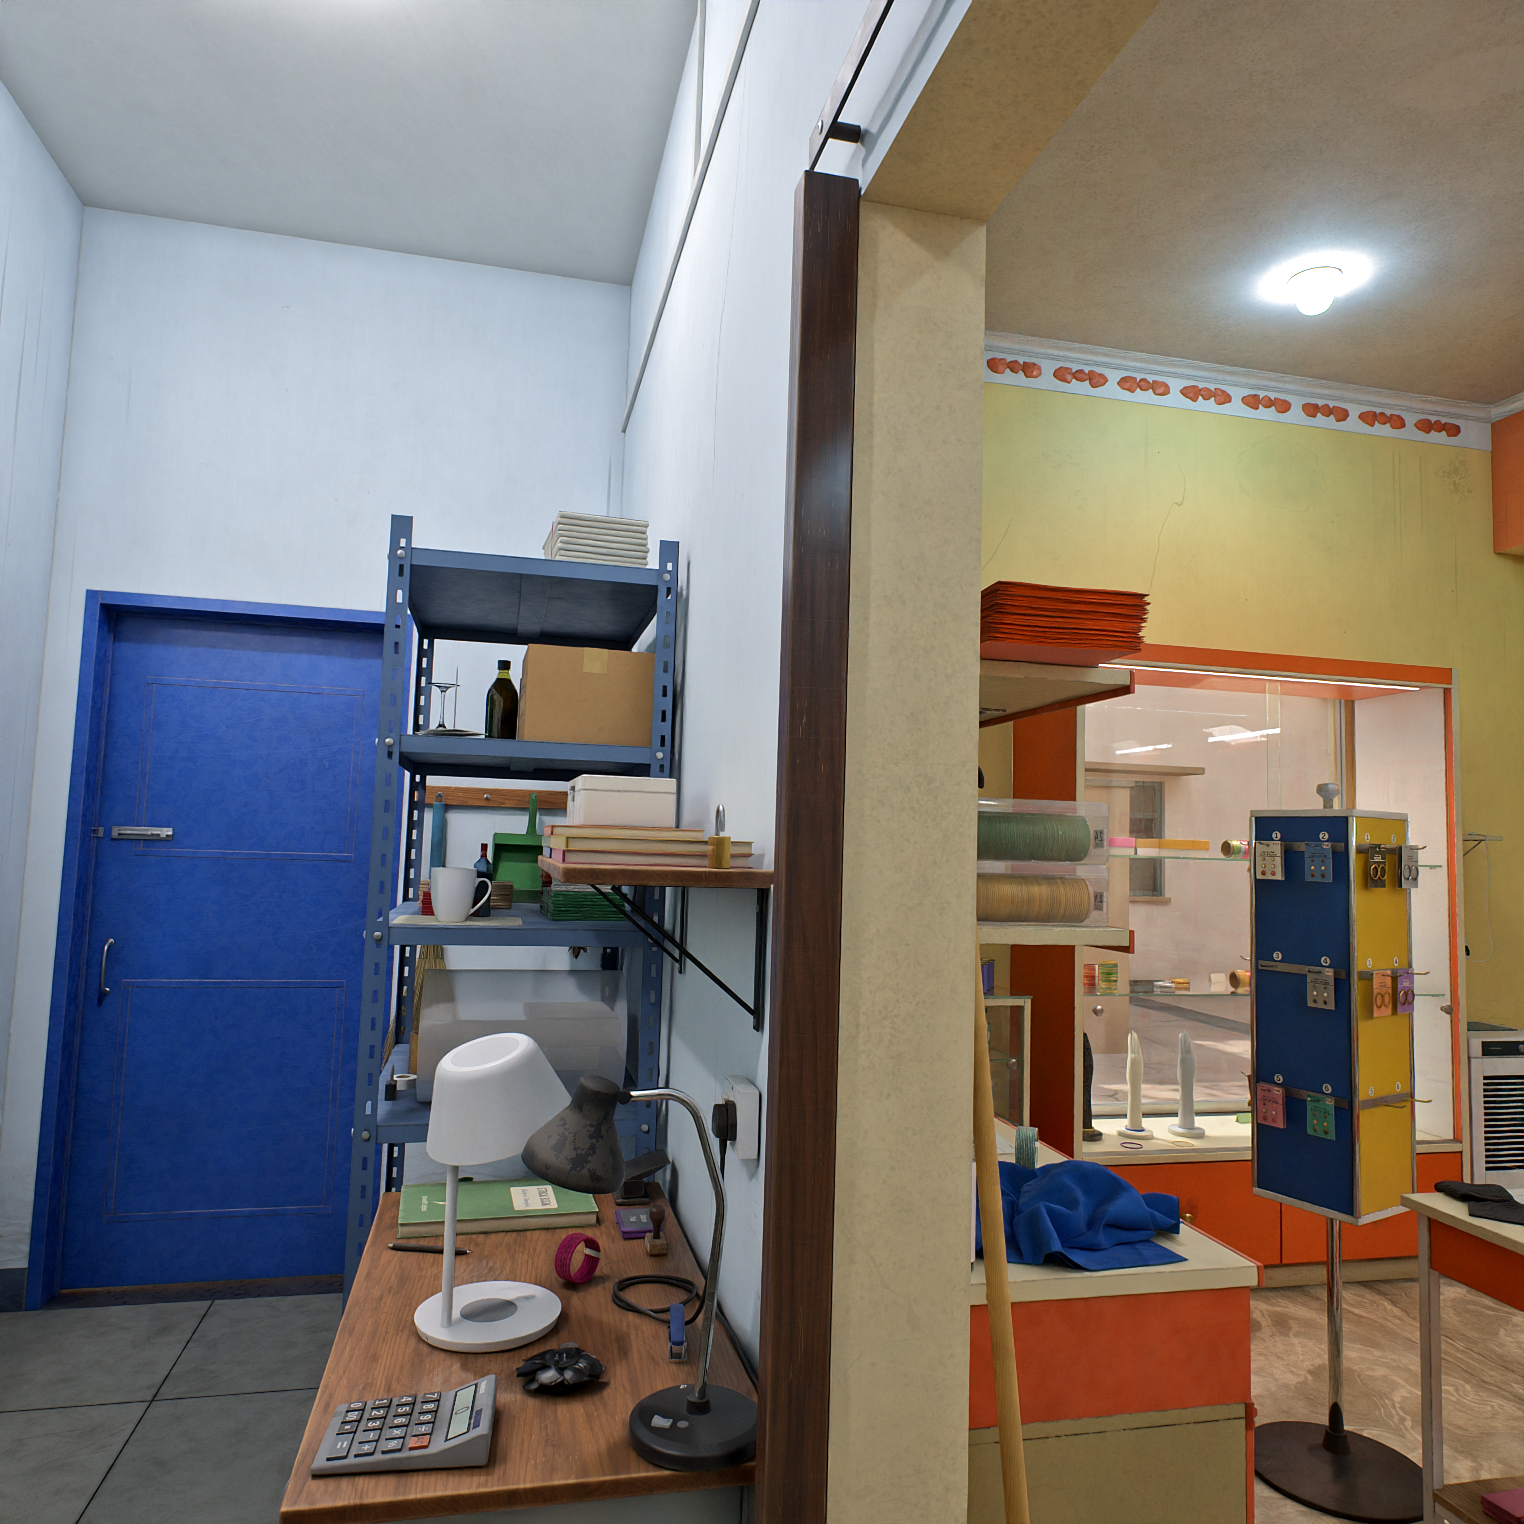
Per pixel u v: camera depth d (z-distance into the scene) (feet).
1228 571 13.923
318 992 11.426
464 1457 3.647
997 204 3.943
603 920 7.691
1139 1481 4.336
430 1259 5.447
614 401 12.249
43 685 10.712
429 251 11.788
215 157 10.258
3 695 9.923
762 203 5.595
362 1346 4.499
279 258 11.534
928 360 3.956
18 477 9.995
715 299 6.837
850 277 3.881
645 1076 6.950
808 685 3.730
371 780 11.708
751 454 5.545
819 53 4.613
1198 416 13.997
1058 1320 4.310
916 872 3.795
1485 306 12.233
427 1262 5.407
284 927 11.399
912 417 3.924
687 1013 6.520
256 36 8.678
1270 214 10.627
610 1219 6.106
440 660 11.599
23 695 10.334
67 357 10.932
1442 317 12.508
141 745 11.219
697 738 6.665
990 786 12.942
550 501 11.998
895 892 3.772
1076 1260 4.482
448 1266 4.599
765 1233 3.646
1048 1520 4.238
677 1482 3.677
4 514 9.759
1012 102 3.406
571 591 7.928
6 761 10.052
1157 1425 4.372
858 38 3.526
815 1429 3.542
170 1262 10.920
